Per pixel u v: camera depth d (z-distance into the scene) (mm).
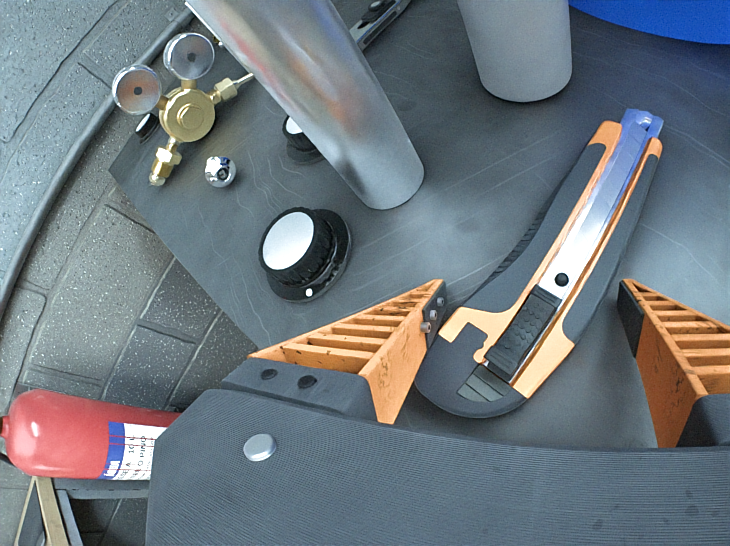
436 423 130
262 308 195
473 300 128
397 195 172
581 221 124
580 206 121
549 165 150
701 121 119
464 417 127
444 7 241
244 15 83
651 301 87
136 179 392
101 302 598
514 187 154
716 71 120
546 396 116
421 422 133
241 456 50
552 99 162
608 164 127
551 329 111
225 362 933
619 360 108
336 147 140
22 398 427
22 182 400
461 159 173
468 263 150
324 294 179
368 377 79
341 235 183
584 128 148
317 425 55
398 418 138
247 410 62
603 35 162
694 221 109
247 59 101
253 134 280
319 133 133
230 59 412
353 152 142
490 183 160
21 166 390
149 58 459
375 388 82
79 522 681
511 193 153
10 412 409
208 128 322
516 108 170
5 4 260
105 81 444
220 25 87
